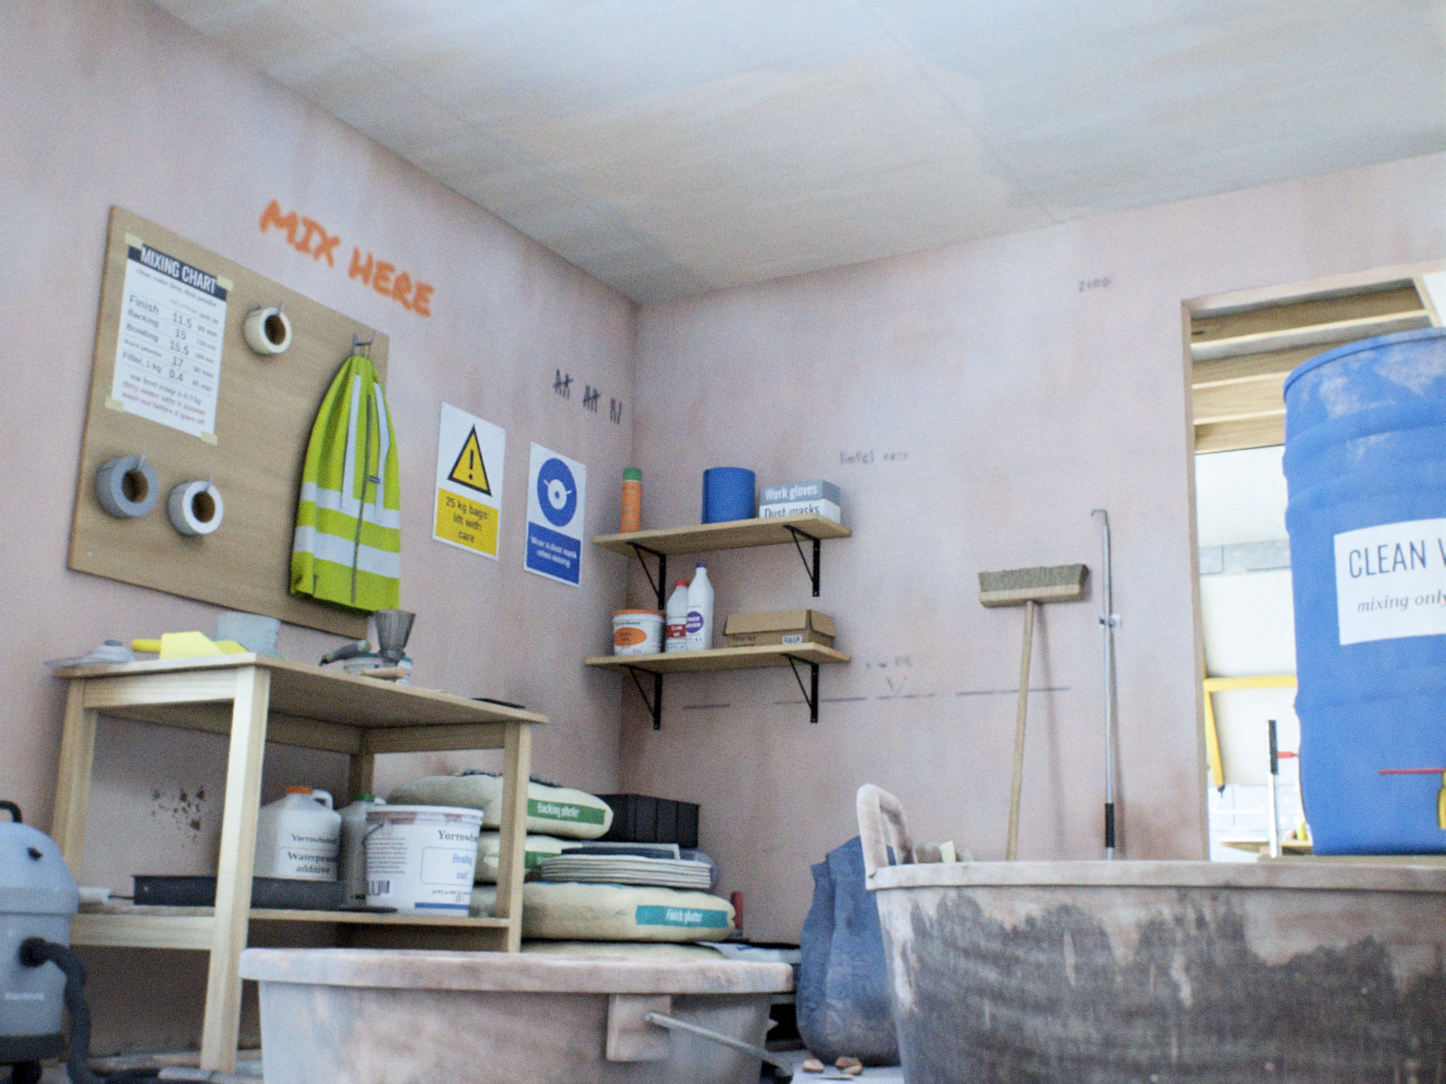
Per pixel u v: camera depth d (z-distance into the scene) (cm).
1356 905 88.5
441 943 400.6
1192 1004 89.7
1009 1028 95.6
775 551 529.7
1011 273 509.8
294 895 335.4
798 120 445.8
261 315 409.8
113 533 370.7
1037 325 501.9
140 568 376.3
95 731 353.5
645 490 559.4
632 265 545.0
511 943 391.6
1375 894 88.5
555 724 512.8
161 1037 371.8
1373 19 390.3
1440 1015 88.1
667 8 393.8
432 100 440.5
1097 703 468.1
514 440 507.7
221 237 409.7
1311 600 248.3
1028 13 391.8
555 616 518.0
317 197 441.1
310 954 86.4
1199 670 461.3
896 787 492.3
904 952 104.4
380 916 353.5
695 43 408.9
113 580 371.7
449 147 466.6
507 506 501.6
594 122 449.9
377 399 443.8
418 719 406.5
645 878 407.2
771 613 501.5
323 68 425.6
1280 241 470.6
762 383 545.7
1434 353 239.2
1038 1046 94.2
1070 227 503.4
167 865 377.6
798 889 500.8
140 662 340.5
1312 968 88.3
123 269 379.9
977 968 97.4
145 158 390.9
